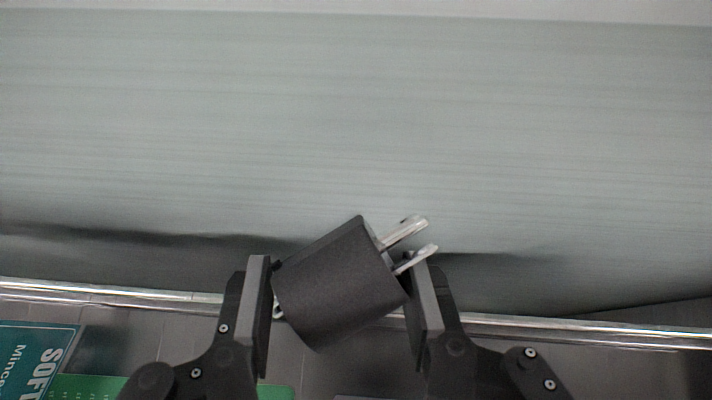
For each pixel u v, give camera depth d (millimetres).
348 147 189
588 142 167
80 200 310
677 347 256
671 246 307
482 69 129
